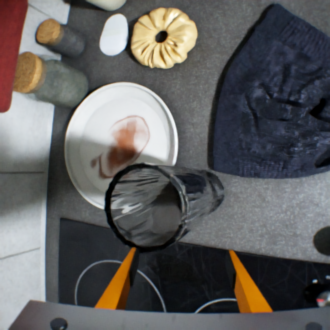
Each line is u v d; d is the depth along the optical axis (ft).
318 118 1.242
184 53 1.458
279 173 1.281
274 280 1.310
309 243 1.277
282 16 1.290
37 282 1.797
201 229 1.466
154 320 0.319
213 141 1.454
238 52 1.415
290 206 1.315
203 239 1.461
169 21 1.465
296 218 1.304
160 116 1.531
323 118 1.214
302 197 1.297
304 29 1.245
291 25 1.268
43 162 1.810
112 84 1.583
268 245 1.346
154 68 1.577
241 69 1.363
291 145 1.248
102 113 1.666
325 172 1.261
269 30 1.313
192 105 1.496
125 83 1.553
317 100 1.221
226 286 1.392
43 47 1.691
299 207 1.300
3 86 1.189
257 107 1.310
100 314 0.325
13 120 1.552
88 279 1.683
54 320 0.297
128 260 0.621
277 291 1.303
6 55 1.194
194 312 1.446
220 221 1.432
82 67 1.753
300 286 1.265
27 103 1.636
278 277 1.304
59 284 1.766
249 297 0.479
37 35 1.544
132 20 1.636
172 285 1.493
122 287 0.512
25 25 1.523
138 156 1.575
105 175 1.649
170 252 1.501
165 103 1.549
